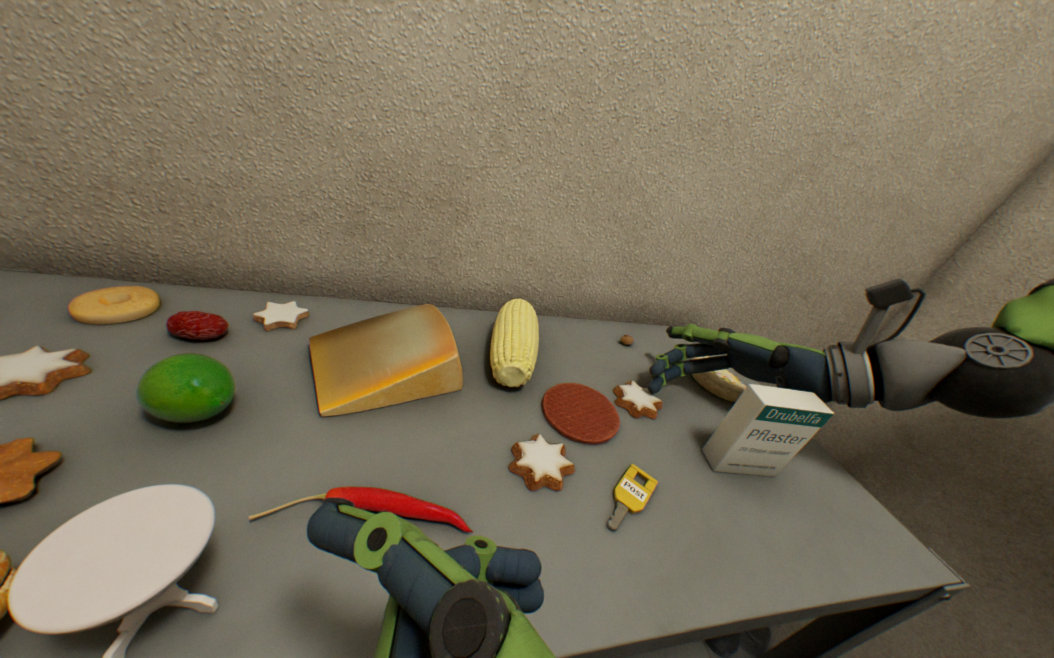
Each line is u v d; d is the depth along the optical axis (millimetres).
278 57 362
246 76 365
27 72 337
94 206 399
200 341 373
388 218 468
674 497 350
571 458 361
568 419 396
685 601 276
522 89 420
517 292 568
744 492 375
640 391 455
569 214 516
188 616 210
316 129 400
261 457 291
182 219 421
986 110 563
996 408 312
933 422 734
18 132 357
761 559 318
